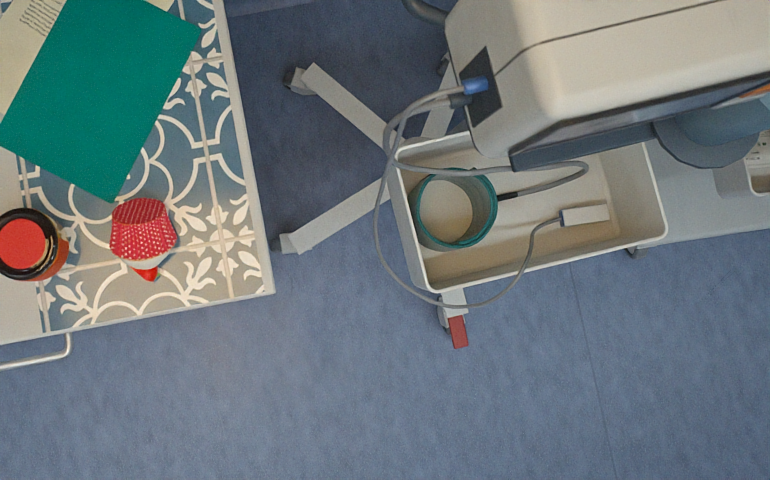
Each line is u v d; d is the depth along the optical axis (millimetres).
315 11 2053
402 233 1337
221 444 1947
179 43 1121
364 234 1997
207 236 1096
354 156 2016
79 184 1103
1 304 1090
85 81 1116
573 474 1938
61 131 1110
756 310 1975
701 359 1964
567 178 1346
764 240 1992
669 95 728
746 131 1106
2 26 1124
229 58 1123
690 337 1969
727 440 1945
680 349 1967
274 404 1956
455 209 1376
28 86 1116
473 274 1338
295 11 2053
